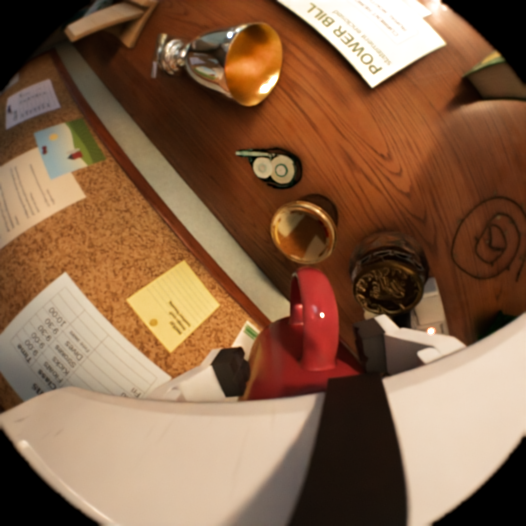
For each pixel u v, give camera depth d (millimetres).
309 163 249
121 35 200
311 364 75
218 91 172
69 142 225
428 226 218
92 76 287
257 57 187
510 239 160
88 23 111
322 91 189
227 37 122
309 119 216
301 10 126
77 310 186
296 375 73
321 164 243
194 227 351
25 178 167
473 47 66
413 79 137
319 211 214
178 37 170
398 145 187
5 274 131
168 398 57
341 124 203
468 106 121
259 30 144
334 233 220
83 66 271
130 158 310
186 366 247
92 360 177
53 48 172
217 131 277
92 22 115
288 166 255
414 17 81
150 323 237
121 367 196
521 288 171
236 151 276
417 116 159
